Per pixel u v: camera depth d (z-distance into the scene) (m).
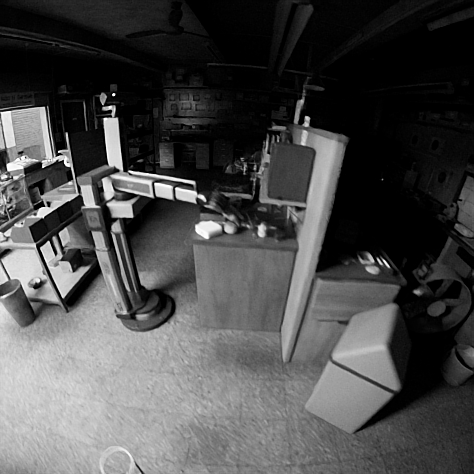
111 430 1.155
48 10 1.159
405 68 3.226
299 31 1.120
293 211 1.601
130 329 1.797
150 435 1.194
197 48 3.758
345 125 5.974
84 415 1.177
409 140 3.682
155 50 3.667
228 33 2.890
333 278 1.304
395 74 3.776
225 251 1.528
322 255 1.452
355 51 2.555
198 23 2.043
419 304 1.850
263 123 6.316
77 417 1.152
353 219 1.833
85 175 1.151
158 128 6.156
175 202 4.161
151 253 2.744
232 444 1.242
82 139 1.802
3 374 1.176
